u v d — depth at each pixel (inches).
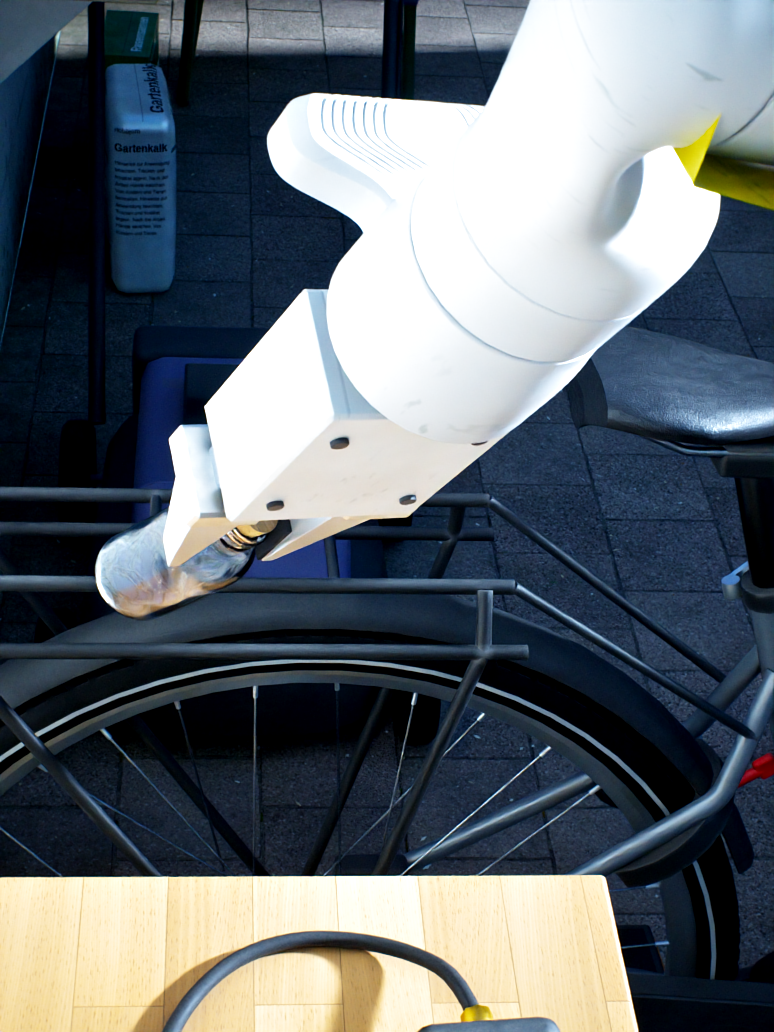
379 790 85.49
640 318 122.53
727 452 49.63
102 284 96.59
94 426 107.62
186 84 141.60
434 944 36.00
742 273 128.65
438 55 155.73
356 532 54.33
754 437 47.79
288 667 51.77
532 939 36.29
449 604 52.12
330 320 21.80
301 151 21.79
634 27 15.59
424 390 21.02
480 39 159.26
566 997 35.20
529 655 52.18
